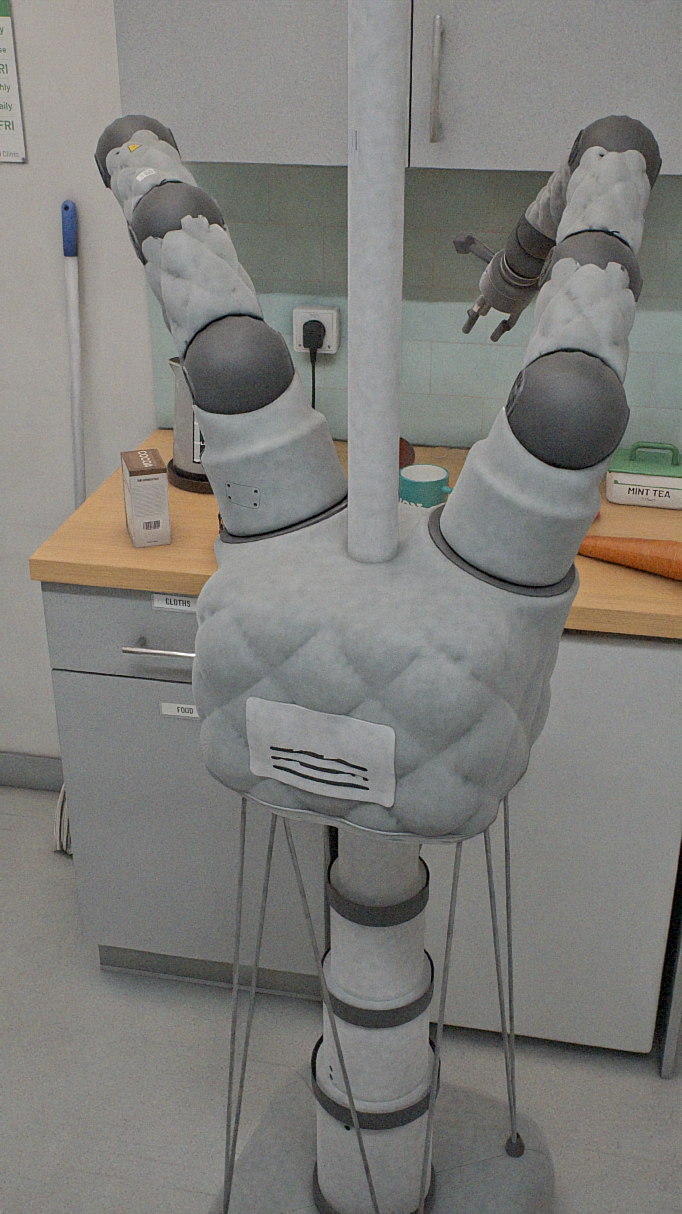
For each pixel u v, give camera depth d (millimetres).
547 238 1801
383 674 1271
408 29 1876
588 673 1959
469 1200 1847
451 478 2336
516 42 1855
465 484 1321
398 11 1126
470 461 1318
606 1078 2278
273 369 1377
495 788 1353
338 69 1919
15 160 2404
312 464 1398
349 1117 1688
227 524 1442
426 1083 1718
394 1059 1660
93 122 2347
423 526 1373
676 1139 2162
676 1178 2094
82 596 2073
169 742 2167
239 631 1328
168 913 2338
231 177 2335
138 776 2213
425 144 1942
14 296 2528
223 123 1987
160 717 2148
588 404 1237
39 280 2503
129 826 2266
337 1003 1634
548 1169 1943
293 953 2321
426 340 2397
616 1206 2048
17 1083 2272
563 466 1278
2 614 2869
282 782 1381
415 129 1935
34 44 2307
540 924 2188
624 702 1969
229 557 1402
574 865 2121
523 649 1322
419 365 2421
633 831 2069
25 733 3005
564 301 1314
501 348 2376
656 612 1868
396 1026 1635
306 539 1382
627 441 2406
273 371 1377
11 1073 2292
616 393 1254
